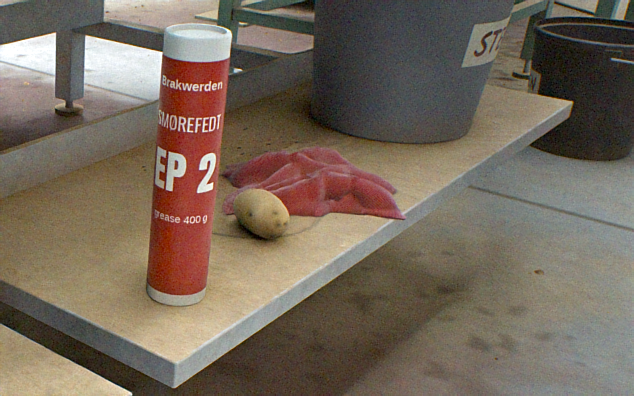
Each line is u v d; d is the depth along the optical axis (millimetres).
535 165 1830
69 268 845
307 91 1377
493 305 1313
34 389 670
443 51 1095
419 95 1128
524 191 1705
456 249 1479
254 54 1701
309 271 844
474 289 1356
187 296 778
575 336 1238
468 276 1394
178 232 748
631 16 2824
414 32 1087
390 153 1133
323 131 1208
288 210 957
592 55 1759
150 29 1866
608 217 1600
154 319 762
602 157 1852
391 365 1170
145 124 1149
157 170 742
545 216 1602
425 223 1570
